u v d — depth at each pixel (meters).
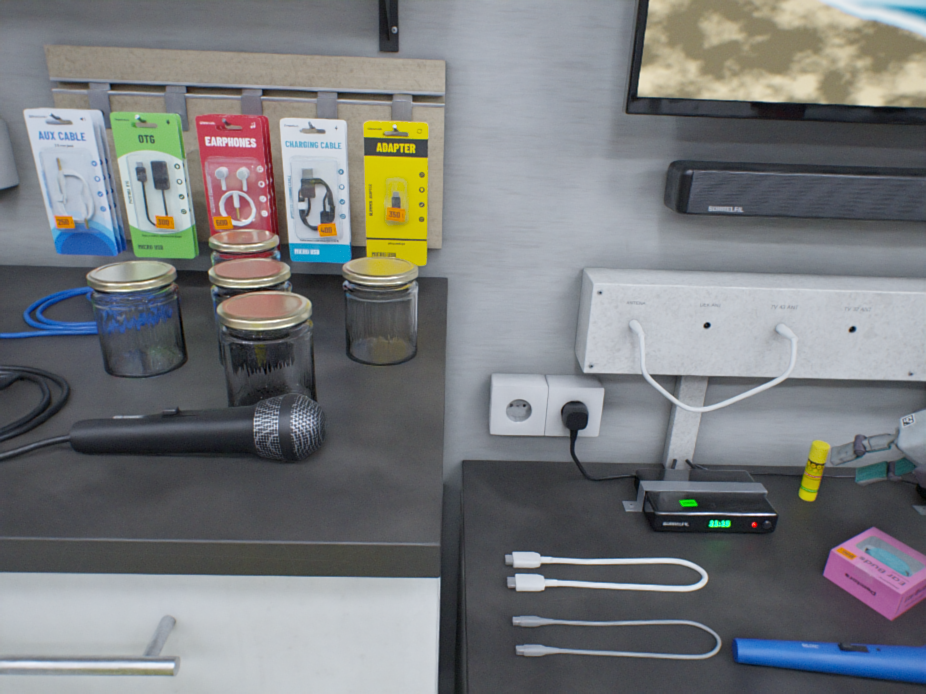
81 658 0.417
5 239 0.900
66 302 0.782
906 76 0.744
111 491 0.448
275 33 0.809
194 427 0.474
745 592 0.801
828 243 0.927
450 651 1.215
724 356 0.909
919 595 0.789
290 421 0.466
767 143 0.872
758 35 0.725
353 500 0.448
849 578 0.803
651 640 0.728
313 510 0.437
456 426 1.030
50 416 0.533
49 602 0.447
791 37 0.726
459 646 0.973
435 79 0.814
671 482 0.945
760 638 0.736
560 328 0.969
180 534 0.410
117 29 0.803
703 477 0.963
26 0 0.789
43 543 0.403
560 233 0.914
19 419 0.520
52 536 0.404
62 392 0.564
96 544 0.404
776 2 0.712
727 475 0.970
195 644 0.465
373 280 0.610
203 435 0.473
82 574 0.438
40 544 0.404
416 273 0.637
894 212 0.820
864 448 0.876
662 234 0.917
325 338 0.709
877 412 1.036
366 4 0.799
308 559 0.412
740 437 1.048
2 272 0.879
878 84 0.747
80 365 0.626
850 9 0.716
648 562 0.839
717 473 0.974
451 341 0.973
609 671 0.688
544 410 0.974
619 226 0.912
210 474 0.470
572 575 0.817
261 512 0.433
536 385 0.962
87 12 0.796
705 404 1.024
